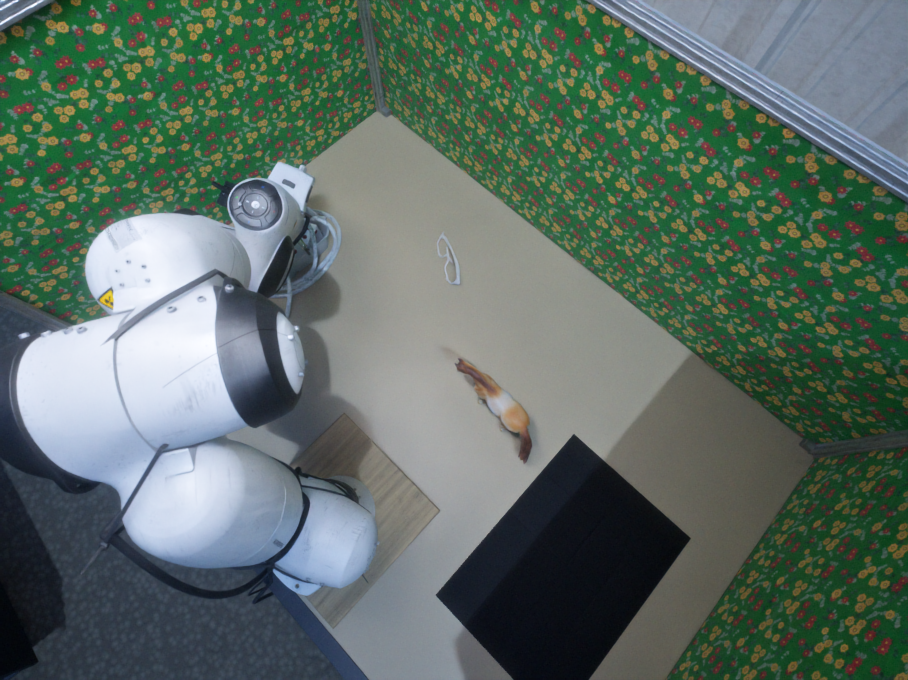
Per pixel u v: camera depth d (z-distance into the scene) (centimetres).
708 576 92.1
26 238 83.6
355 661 87.0
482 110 100.2
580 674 86.6
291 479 49.7
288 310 108.3
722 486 97.7
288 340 36.6
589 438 100.7
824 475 92.6
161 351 32.5
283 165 78.9
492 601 90.4
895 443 81.4
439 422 101.5
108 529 35.3
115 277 36.7
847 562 71.8
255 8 86.4
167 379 32.3
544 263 114.4
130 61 77.1
